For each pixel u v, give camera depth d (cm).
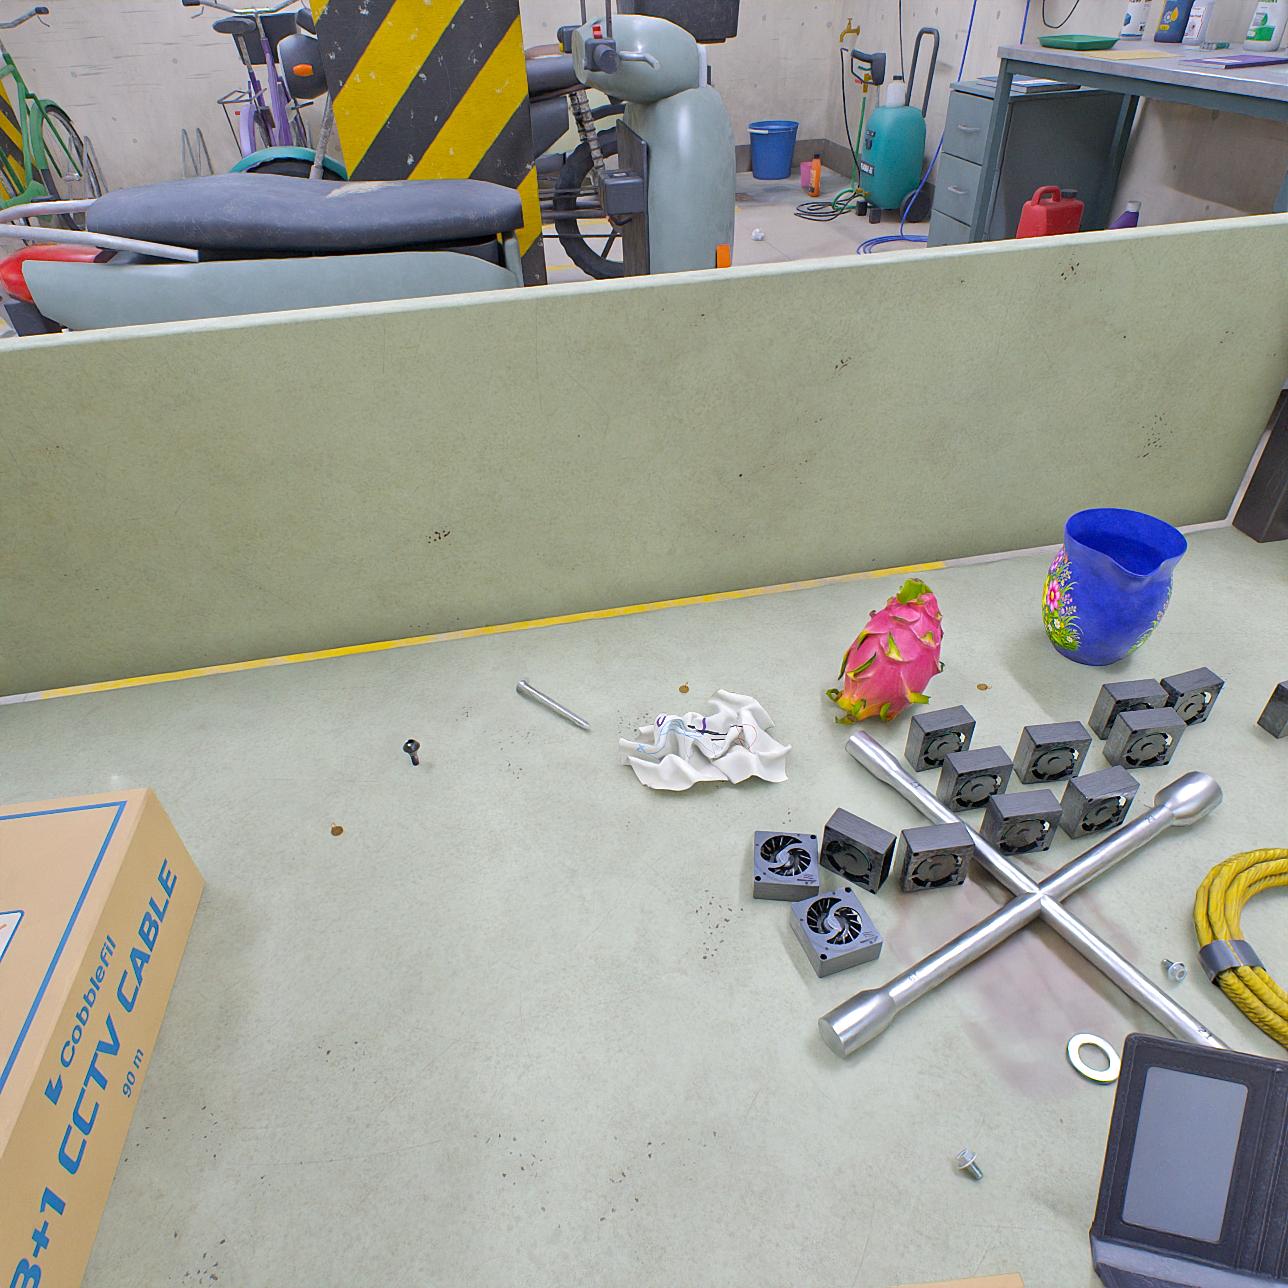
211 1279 44.8
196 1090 52.4
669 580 87.6
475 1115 50.6
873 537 89.1
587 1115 50.3
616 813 68.1
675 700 78.1
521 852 65.5
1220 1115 42.3
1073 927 56.3
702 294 71.0
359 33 191.9
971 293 75.3
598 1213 46.4
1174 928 58.2
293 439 71.9
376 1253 45.4
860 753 69.4
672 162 159.4
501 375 71.9
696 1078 51.7
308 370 68.8
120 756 75.4
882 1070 51.7
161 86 487.1
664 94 157.9
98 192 498.7
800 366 76.4
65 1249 43.8
